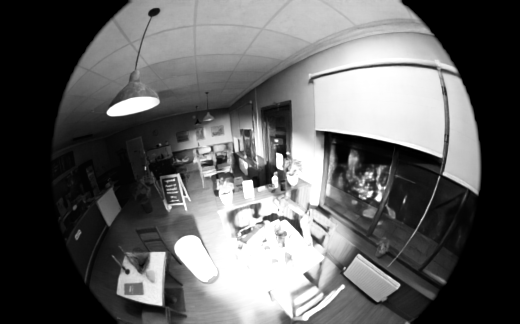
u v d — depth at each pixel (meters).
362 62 0.650
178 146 5.357
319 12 0.438
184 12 0.313
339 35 0.688
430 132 0.359
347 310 0.676
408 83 0.401
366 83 0.738
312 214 1.518
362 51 0.632
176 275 1.237
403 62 0.337
